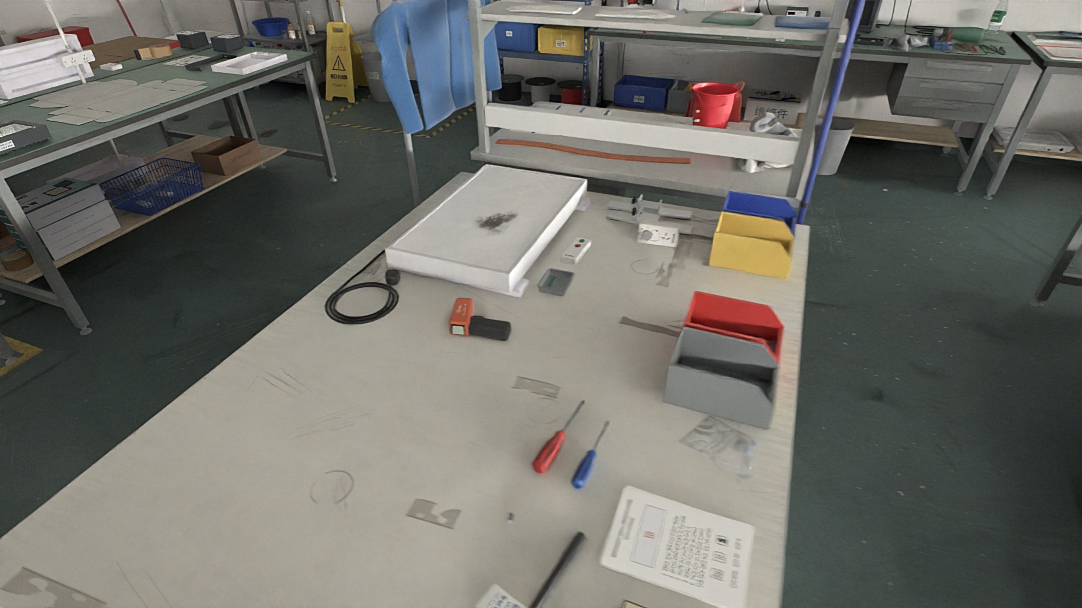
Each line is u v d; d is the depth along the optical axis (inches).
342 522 38.17
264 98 210.29
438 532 37.47
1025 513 69.76
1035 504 70.73
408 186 147.54
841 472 74.99
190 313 105.36
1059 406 83.51
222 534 37.62
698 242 66.44
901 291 106.99
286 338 53.72
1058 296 104.90
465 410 46.04
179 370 93.01
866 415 82.77
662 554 35.59
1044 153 138.80
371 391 47.94
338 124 186.23
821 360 92.26
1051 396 85.11
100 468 42.07
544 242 63.90
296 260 119.52
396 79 79.56
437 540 37.01
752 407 43.22
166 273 116.38
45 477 76.56
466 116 190.39
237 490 40.34
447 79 90.03
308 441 43.76
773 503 38.76
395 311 56.80
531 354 51.32
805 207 68.70
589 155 81.40
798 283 59.46
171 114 106.73
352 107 200.10
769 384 46.70
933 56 124.26
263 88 220.61
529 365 50.16
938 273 111.55
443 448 43.00
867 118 161.31
